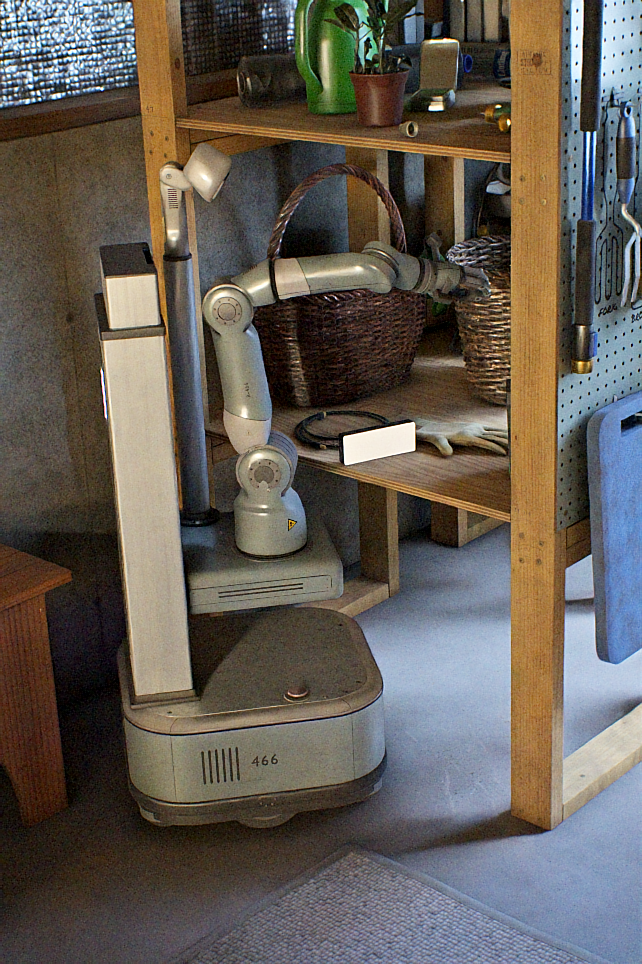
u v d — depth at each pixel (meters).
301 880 2.801
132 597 2.829
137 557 2.804
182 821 2.916
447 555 4.060
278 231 3.217
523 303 2.605
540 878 2.788
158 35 2.980
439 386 3.418
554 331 2.581
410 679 3.469
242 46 3.540
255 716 2.859
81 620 3.396
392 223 3.427
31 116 3.039
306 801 2.925
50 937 2.694
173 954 2.639
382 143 2.706
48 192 3.092
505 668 3.496
